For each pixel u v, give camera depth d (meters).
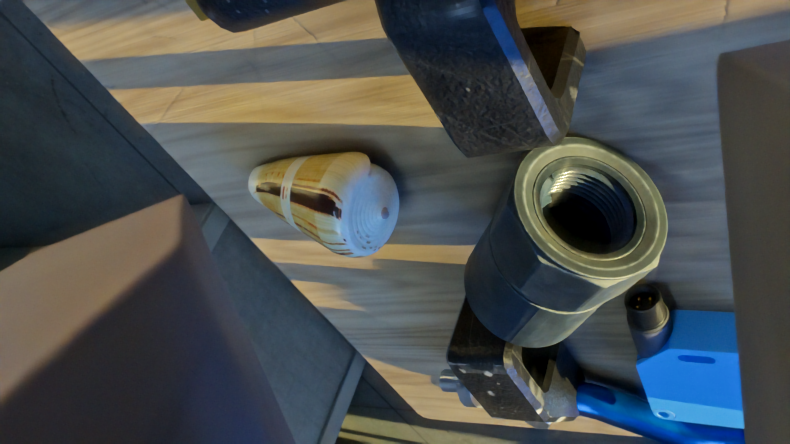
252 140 0.262
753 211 0.061
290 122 0.248
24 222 2.377
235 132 0.261
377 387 2.514
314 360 2.192
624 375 0.307
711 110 0.190
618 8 0.176
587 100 0.200
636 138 0.205
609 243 0.212
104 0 0.230
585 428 0.357
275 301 2.079
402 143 0.238
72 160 1.974
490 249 0.215
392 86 0.220
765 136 0.053
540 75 0.161
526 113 0.163
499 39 0.150
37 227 2.375
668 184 0.215
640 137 0.205
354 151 0.249
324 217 0.233
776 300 0.058
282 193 0.249
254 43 0.224
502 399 0.279
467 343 0.271
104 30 0.241
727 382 0.257
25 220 2.363
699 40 0.176
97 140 1.858
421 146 0.236
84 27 0.243
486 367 0.265
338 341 2.286
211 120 0.260
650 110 0.196
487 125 0.170
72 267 0.051
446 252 0.278
